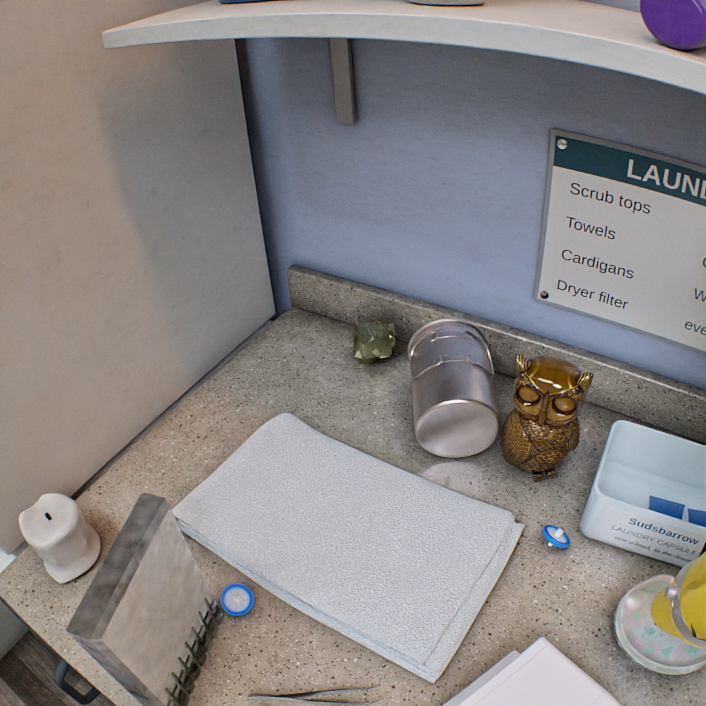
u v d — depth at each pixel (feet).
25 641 4.714
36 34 1.494
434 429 2.176
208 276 2.634
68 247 1.951
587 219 2.021
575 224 2.061
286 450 2.284
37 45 1.519
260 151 2.690
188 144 2.260
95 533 2.069
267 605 1.870
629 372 2.242
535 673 1.338
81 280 2.050
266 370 2.763
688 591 1.179
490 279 2.440
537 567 1.893
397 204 2.469
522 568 1.898
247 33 1.335
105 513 2.188
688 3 0.803
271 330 2.993
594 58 0.958
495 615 1.778
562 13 1.188
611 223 1.975
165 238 2.338
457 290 2.570
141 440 2.476
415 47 1.980
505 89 1.905
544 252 2.206
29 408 2.013
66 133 1.769
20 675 4.431
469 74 1.941
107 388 2.326
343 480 2.160
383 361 2.752
